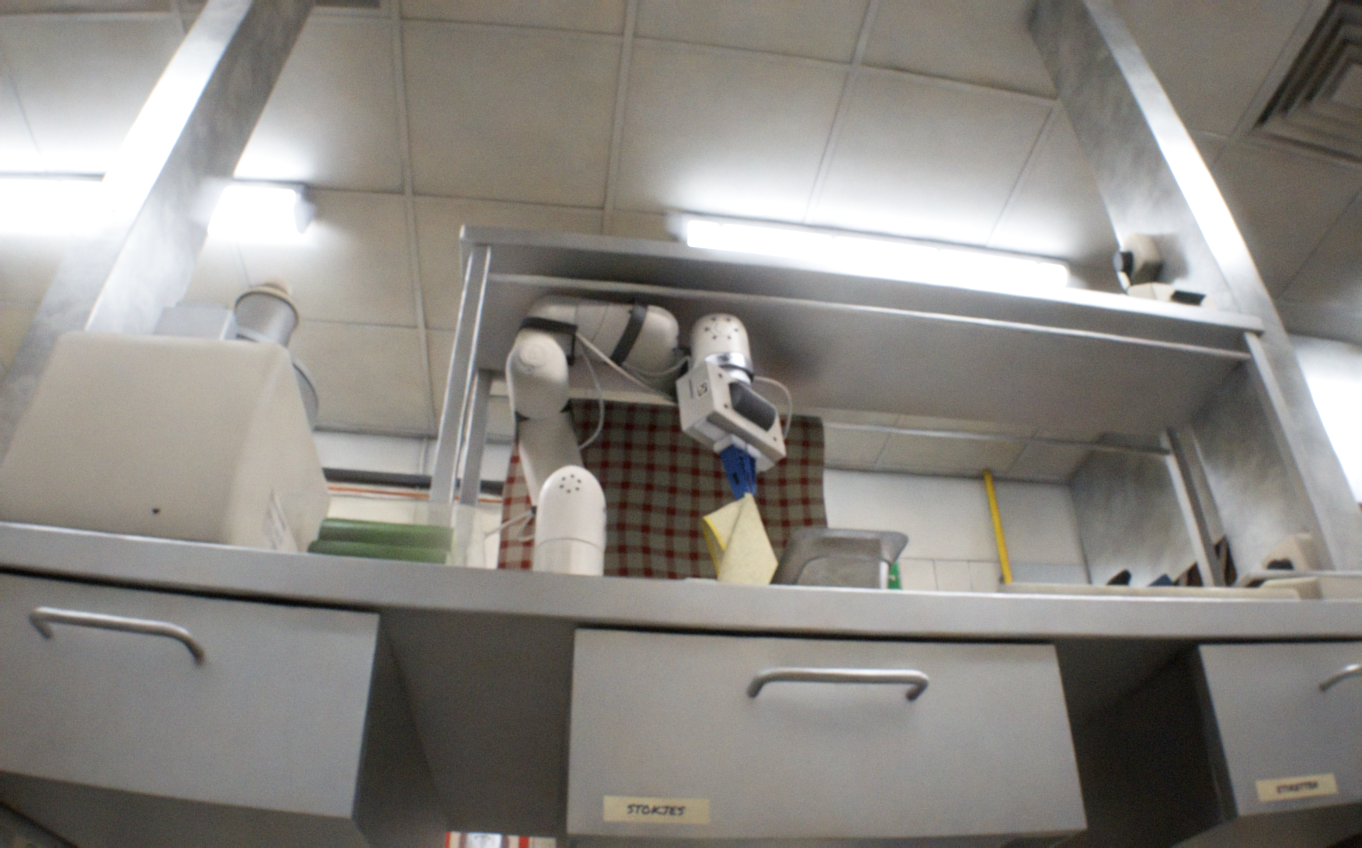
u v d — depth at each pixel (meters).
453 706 0.894
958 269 2.958
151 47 2.331
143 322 1.325
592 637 0.736
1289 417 1.322
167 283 1.400
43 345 1.122
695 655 0.739
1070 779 0.718
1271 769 0.742
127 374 0.849
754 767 0.695
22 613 0.667
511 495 1.363
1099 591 0.831
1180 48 2.376
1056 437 3.861
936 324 1.411
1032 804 0.703
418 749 0.965
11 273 2.987
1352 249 2.957
